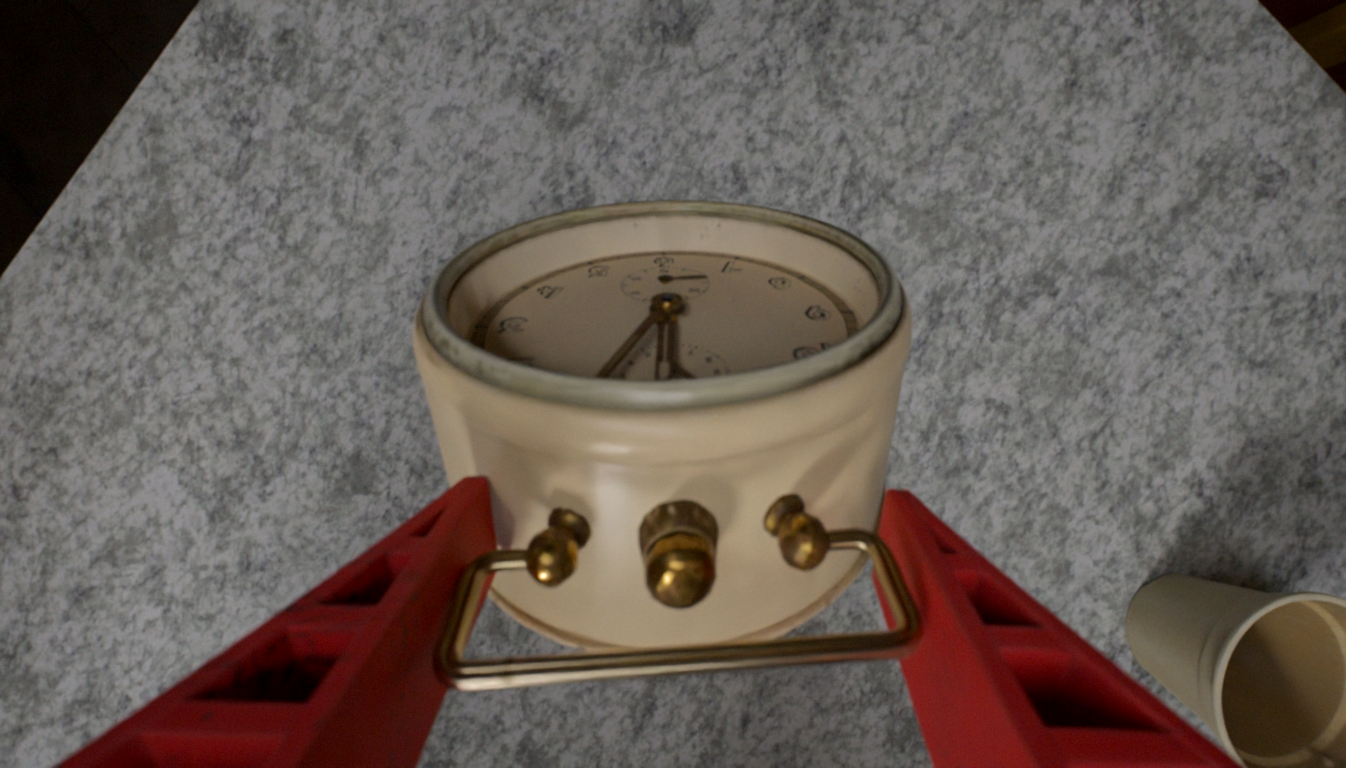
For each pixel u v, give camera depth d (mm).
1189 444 367
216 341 372
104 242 370
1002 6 357
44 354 374
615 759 380
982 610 80
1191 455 367
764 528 98
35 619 381
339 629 68
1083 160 360
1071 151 360
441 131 365
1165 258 362
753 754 379
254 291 371
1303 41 483
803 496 99
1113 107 359
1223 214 360
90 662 382
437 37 362
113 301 372
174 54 365
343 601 75
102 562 379
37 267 372
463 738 381
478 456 99
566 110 363
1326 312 362
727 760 379
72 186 369
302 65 364
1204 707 301
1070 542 370
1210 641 300
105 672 382
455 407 97
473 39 362
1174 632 328
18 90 1073
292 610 70
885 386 102
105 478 377
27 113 1074
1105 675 64
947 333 366
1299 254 361
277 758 53
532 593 110
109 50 1067
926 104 360
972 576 80
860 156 362
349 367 372
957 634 71
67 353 374
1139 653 359
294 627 68
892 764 378
